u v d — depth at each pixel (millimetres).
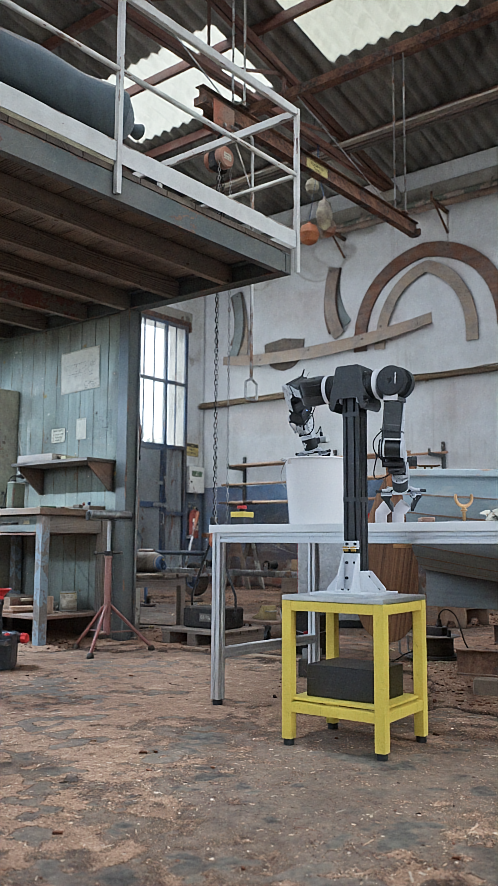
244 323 12879
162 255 4582
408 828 1868
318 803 2044
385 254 11455
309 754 2519
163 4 9058
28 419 6182
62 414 5935
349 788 2171
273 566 8493
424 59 9306
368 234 11663
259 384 12640
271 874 1604
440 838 1805
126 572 5355
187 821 1907
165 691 3575
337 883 1563
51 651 4847
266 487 12360
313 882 1567
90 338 5823
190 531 12742
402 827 1874
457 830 1857
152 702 3327
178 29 4158
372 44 9198
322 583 6367
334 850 1732
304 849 1736
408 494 3819
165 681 3833
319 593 2663
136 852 1715
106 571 4891
